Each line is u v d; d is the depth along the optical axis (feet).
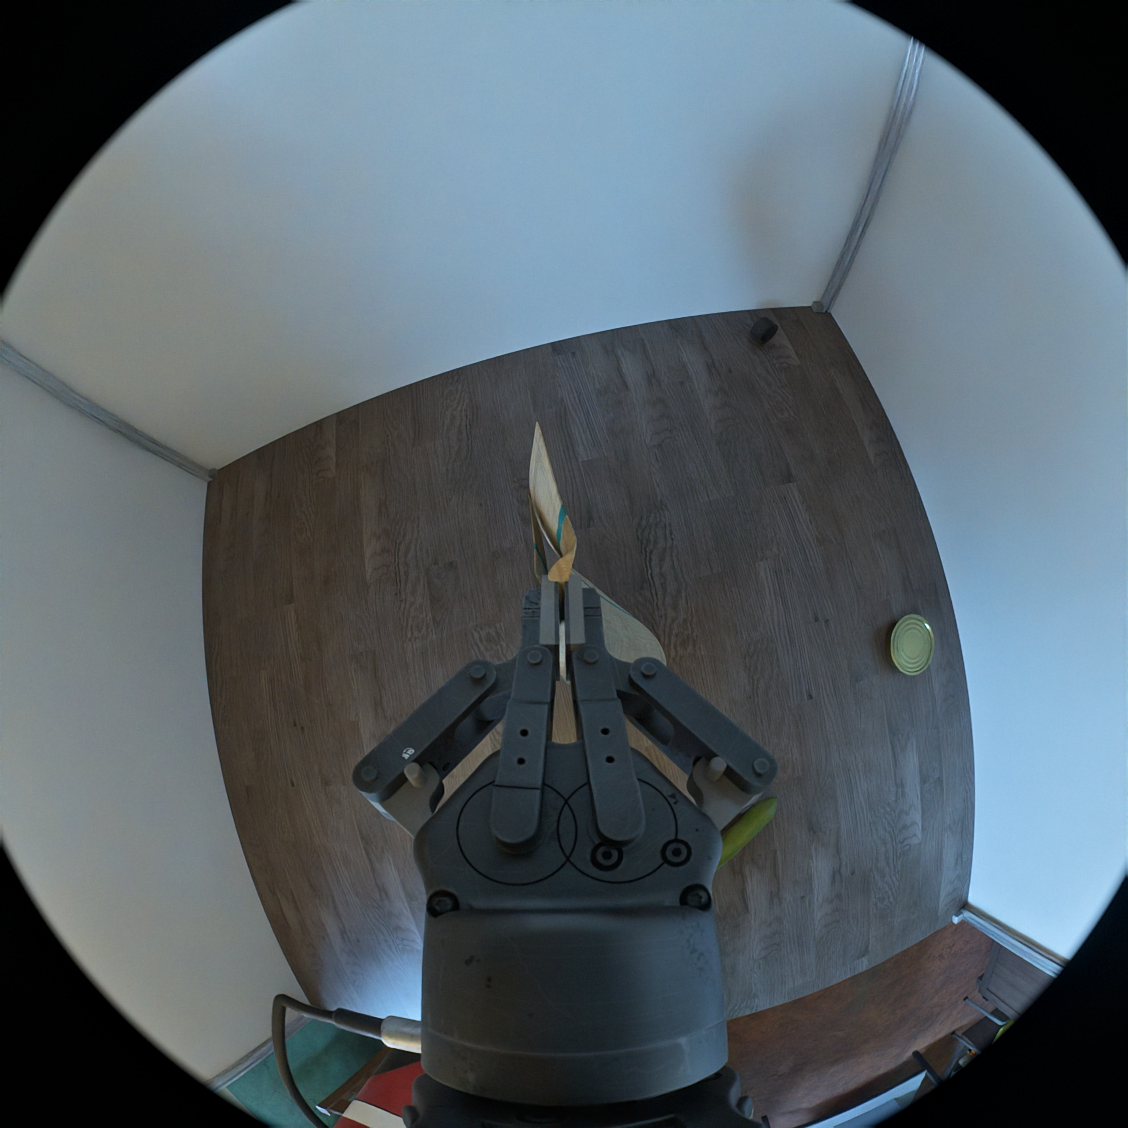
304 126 0.816
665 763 1.995
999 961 2.268
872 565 2.055
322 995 1.813
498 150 1.221
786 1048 3.067
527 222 1.634
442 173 1.270
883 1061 2.493
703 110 1.078
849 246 1.790
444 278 1.856
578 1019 0.177
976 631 1.742
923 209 1.141
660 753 2.008
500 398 2.476
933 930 1.498
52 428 1.160
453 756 0.460
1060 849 0.835
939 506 1.926
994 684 1.592
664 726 0.500
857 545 2.085
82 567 1.439
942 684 1.869
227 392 2.034
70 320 0.887
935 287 1.364
